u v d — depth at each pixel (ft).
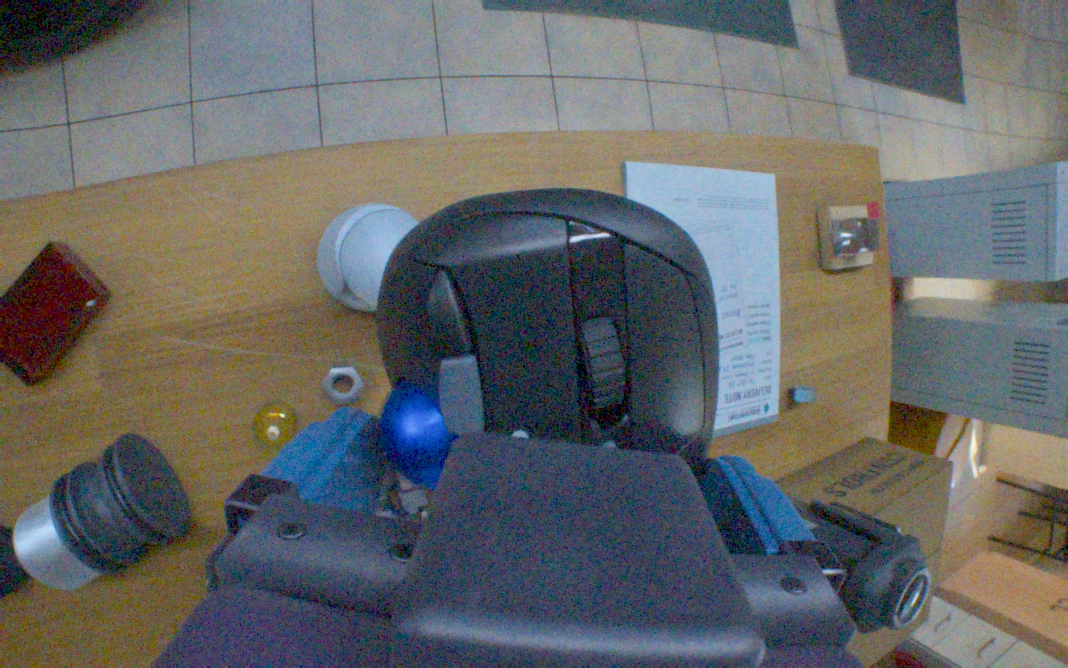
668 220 0.360
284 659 0.168
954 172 6.885
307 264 1.395
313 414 1.438
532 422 0.353
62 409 1.180
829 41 5.584
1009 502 9.059
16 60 2.762
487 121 4.228
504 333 0.338
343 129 3.845
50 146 3.059
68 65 3.034
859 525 0.840
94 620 1.239
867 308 2.219
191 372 1.309
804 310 2.053
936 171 6.656
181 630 0.173
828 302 2.106
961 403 4.276
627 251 0.335
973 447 7.946
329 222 1.404
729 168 1.849
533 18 4.263
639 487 0.195
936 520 1.846
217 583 0.262
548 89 4.379
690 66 4.860
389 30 3.866
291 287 1.386
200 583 1.352
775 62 5.263
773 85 5.270
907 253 4.646
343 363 1.455
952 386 4.359
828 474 2.031
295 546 0.235
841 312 2.146
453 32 4.044
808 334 2.075
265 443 1.311
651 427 0.379
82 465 1.104
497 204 0.340
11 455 1.134
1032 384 3.583
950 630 6.485
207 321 1.314
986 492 8.469
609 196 0.352
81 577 1.029
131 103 3.241
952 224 4.082
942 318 4.382
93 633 1.240
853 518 0.868
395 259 0.371
